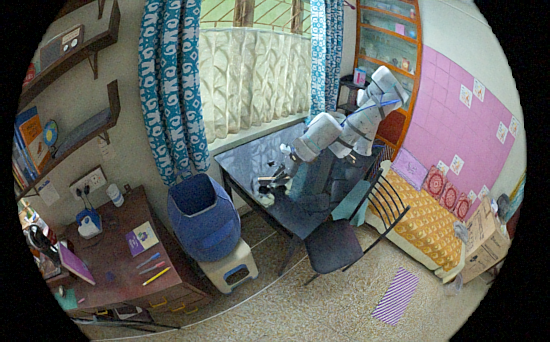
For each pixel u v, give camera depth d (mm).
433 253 720
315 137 644
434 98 999
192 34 451
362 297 804
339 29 974
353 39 1421
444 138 1029
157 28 415
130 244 432
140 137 645
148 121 522
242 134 1160
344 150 728
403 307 523
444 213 960
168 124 595
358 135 670
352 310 719
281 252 1247
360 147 1084
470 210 659
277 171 799
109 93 302
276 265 1146
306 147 650
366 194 892
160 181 831
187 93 586
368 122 622
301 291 947
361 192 1194
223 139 1098
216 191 590
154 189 818
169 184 722
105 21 174
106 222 464
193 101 618
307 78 1348
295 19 995
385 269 979
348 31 1291
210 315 703
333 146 737
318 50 1024
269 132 1273
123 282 274
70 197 323
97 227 385
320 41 965
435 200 1148
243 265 787
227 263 689
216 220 595
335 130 613
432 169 1237
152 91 474
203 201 700
